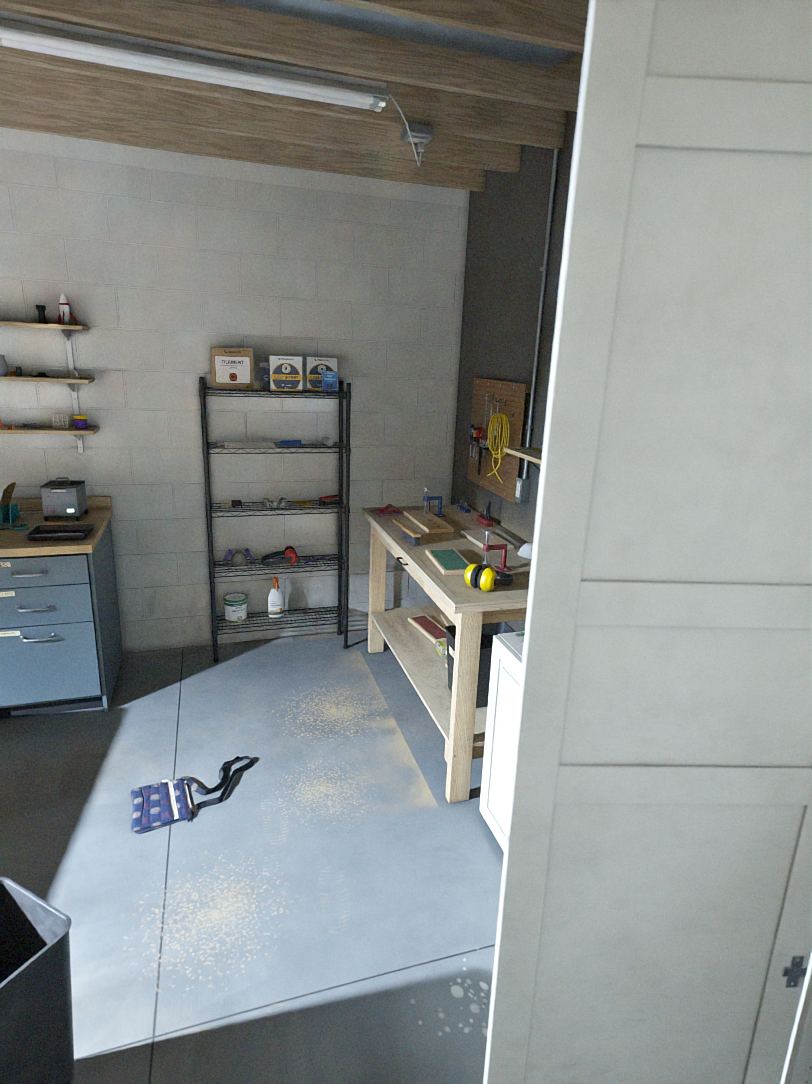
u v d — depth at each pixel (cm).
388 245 357.8
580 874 96.2
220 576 359.0
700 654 86.9
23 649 296.1
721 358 75.8
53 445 336.3
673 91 67.3
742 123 68.5
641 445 78.2
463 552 294.3
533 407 303.5
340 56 201.5
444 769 284.0
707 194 70.7
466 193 363.0
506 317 326.3
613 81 66.7
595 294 72.4
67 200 309.3
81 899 213.0
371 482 393.5
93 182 310.3
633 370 75.6
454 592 244.7
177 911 209.5
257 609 394.6
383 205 351.3
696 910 99.3
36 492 340.1
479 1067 168.4
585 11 181.0
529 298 302.6
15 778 269.0
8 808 252.2
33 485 339.1
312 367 357.1
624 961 101.4
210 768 278.8
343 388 369.1
